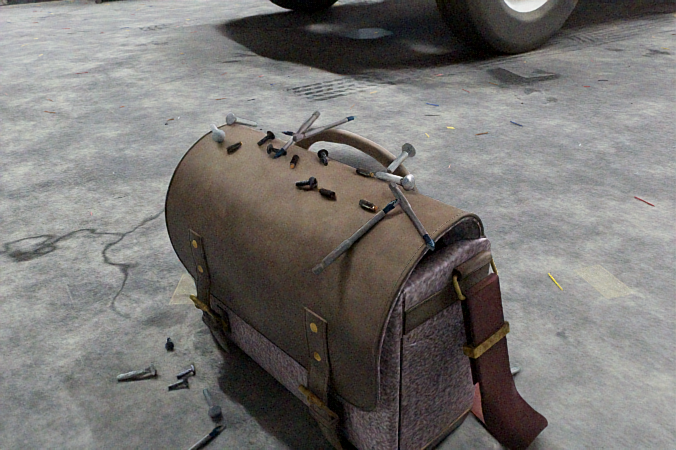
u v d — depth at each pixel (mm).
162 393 639
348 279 446
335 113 1531
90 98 1744
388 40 2400
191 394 636
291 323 508
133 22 3070
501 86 1710
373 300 427
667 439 562
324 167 539
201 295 636
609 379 636
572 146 1262
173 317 762
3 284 846
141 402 628
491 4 1897
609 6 3027
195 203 599
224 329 666
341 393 503
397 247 432
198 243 599
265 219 524
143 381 657
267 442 574
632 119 1409
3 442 585
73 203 1086
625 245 886
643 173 1123
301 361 538
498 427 511
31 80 1975
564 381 635
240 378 656
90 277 855
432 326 470
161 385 650
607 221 956
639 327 713
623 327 714
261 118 1513
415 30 2586
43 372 676
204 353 696
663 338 693
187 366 677
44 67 2152
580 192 1057
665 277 807
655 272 818
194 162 622
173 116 1554
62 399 636
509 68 1906
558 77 1784
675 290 779
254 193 546
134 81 1915
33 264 893
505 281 811
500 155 1230
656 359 662
